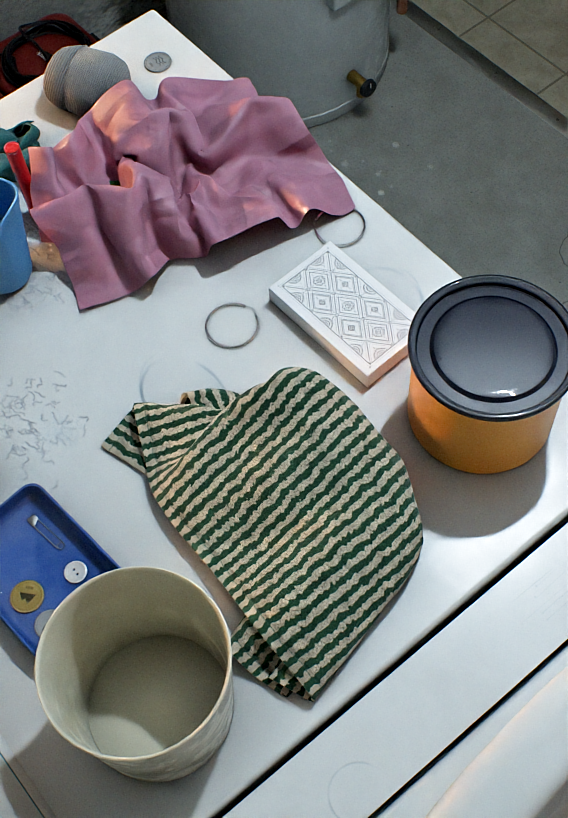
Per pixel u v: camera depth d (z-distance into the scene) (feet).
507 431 2.689
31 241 3.367
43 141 3.560
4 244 3.055
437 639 2.703
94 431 3.037
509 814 1.758
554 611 2.720
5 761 2.559
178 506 2.836
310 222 3.341
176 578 2.410
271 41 6.825
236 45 6.906
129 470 2.974
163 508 2.861
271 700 2.655
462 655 2.681
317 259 3.196
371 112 7.556
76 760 2.614
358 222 3.330
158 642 2.730
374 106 7.581
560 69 7.646
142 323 3.199
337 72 7.185
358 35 7.052
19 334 3.206
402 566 2.708
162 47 3.733
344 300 3.122
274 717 2.635
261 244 3.312
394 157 7.353
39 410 3.079
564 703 1.835
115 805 2.559
